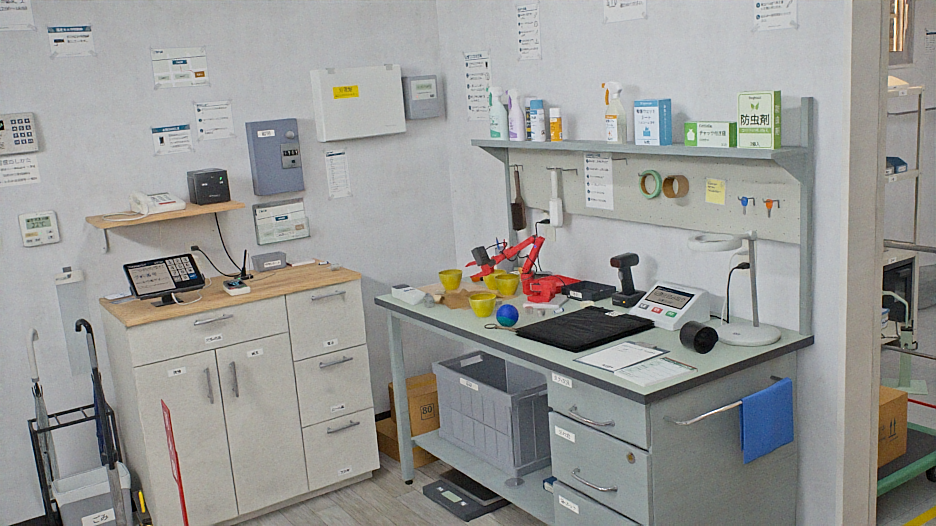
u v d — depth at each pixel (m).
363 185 4.058
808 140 2.551
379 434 4.062
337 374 3.586
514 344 2.818
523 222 3.756
